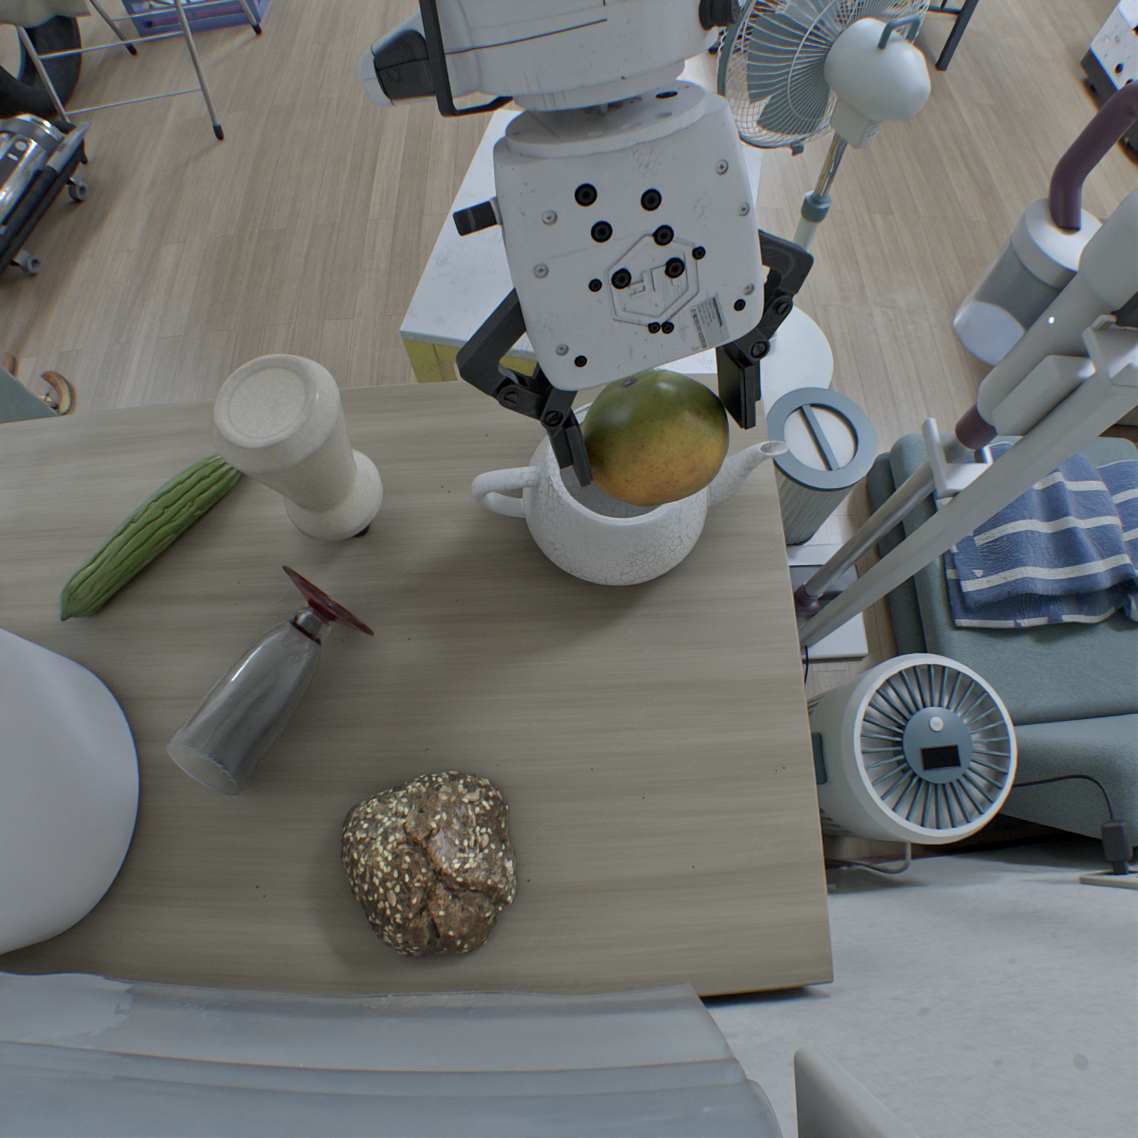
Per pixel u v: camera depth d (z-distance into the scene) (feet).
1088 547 3.665
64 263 5.531
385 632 1.605
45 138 5.160
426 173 5.781
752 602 1.635
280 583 1.639
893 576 3.011
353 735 1.531
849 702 2.819
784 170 5.841
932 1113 0.795
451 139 5.926
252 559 1.657
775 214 5.658
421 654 1.590
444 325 2.578
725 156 0.769
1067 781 2.775
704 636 1.609
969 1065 0.929
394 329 5.234
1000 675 3.809
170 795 1.480
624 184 0.758
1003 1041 0.999
